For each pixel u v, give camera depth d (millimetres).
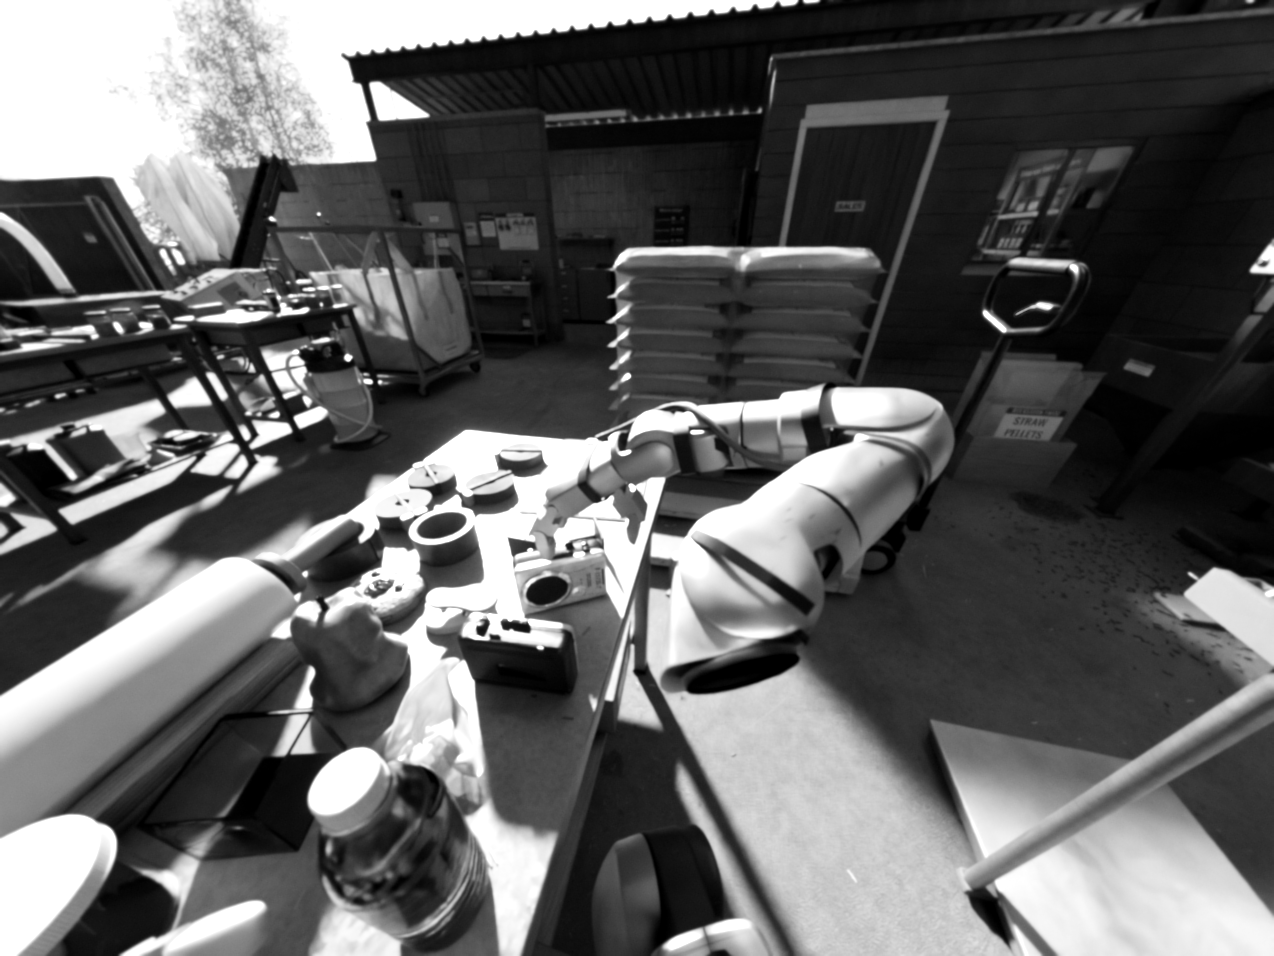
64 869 241
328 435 3019
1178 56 2519
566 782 361
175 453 2358
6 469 1704
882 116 2940
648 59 4507
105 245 8889
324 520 2086
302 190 7454
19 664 1374
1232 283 2533
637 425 373
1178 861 871
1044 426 2186
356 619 398
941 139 2945
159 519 2100
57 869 241
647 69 4754
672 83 4965
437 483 765
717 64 4574
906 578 1709
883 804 1022
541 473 849
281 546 1907
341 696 400
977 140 2907
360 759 200
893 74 2828
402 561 615
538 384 4097
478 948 276
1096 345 3385
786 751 1129
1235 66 2492
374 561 608
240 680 412
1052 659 1375
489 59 4409
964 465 2359
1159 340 2240
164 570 1769
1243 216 2520
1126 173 2840
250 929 181
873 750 1130
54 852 247
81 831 256
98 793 327
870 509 219
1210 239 2680
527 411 3436
